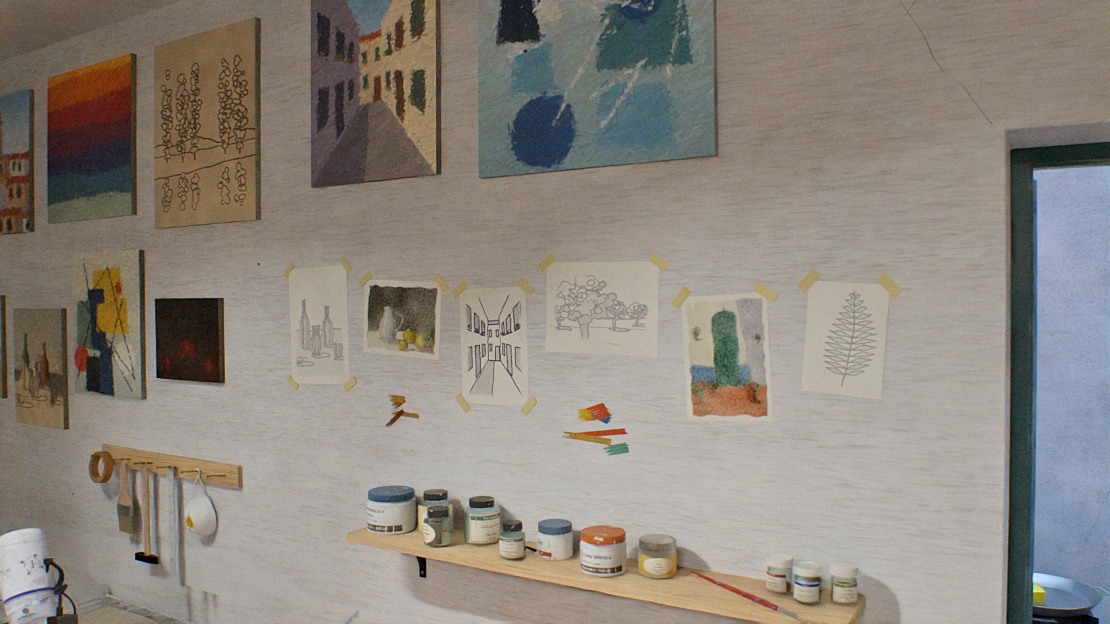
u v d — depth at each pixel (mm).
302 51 2148
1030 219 1480
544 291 1781
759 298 1540
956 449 1373
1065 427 3248
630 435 1682
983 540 1353
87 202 2642
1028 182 1481
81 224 2694
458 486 1908
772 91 1523
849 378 1460
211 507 2342
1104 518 3180
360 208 2050
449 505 1853
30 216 2837
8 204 2909
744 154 1552
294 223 2171
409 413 1979
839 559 1474
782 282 1520
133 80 2516
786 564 1451
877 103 1429
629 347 1679
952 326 1374
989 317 1345
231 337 2308
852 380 1457
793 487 1515
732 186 1565
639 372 1670
